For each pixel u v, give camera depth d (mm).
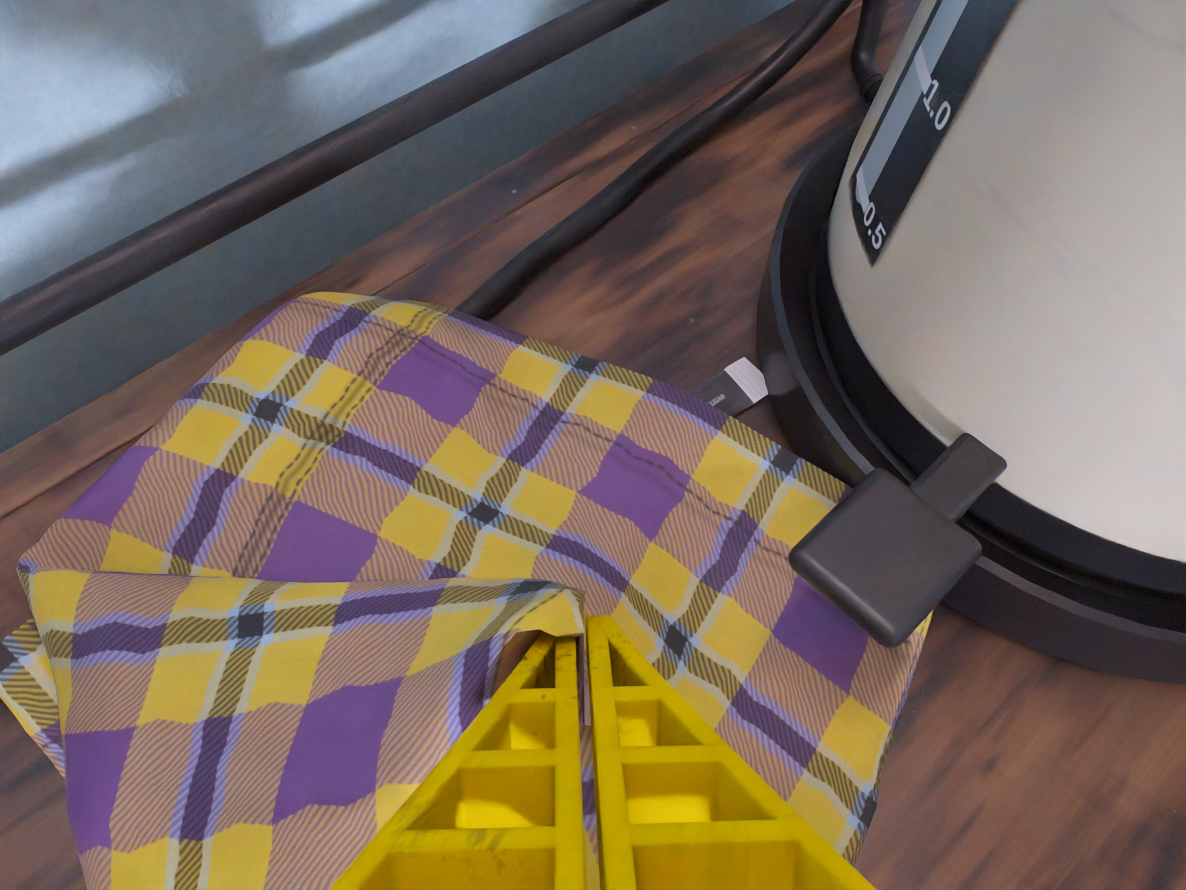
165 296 285
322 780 149
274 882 146
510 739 138
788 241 248
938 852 188
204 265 288
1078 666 210
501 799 122
